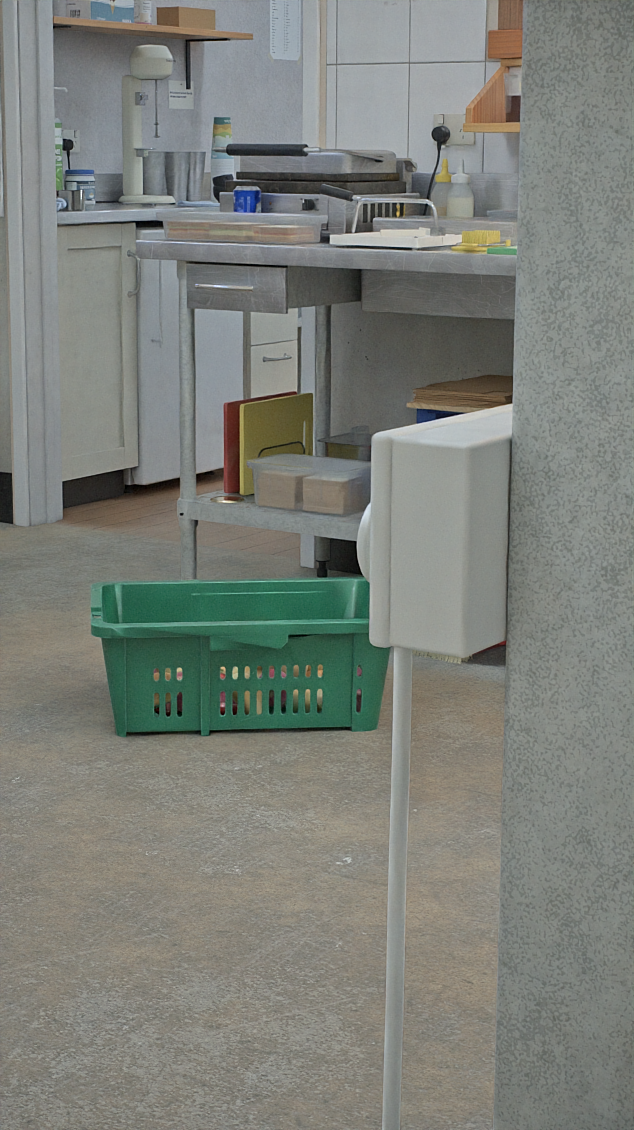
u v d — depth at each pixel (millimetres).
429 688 4174
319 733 3848
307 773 3602
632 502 660
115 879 3075
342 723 3858
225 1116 2326
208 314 6580
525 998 717
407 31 4928
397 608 687
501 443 679
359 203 4410
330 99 5085
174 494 6482
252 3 7580
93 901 2985
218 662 3791
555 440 672
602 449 663
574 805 692
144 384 6345
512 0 4743
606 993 698
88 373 6151
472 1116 2329
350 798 3465
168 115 7238
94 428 6206
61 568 5336
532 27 651
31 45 5673
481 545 676
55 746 3754
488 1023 2577
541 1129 723
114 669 3771
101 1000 2639
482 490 672
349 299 4639
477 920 2921
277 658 3801
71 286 6036
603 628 674
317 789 3512
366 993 2666
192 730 3828
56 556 5492
